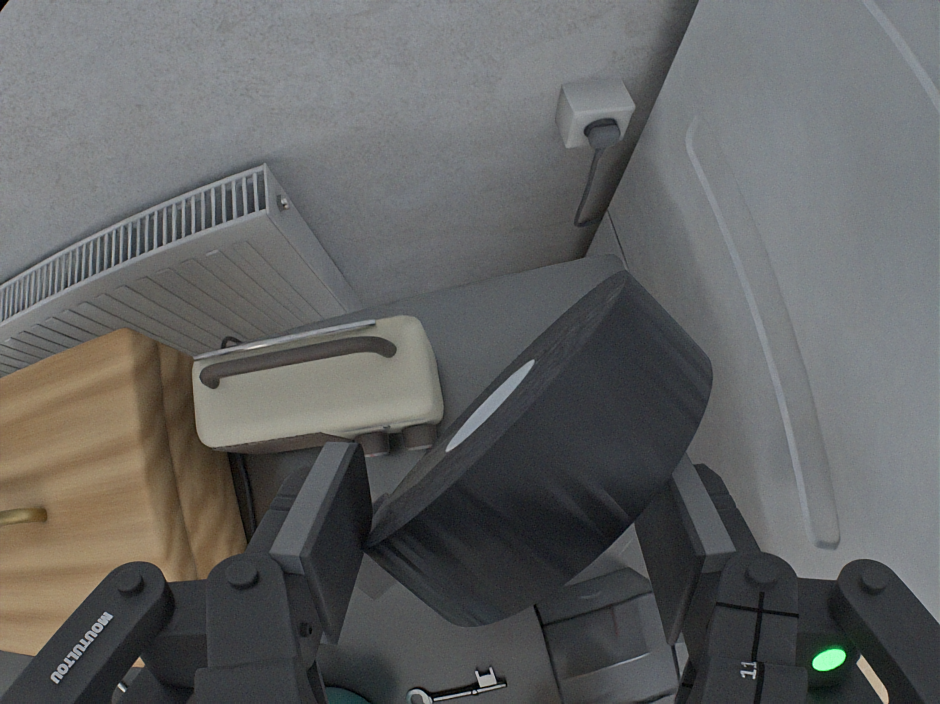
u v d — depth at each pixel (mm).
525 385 101
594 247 922
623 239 767
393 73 466
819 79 268
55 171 396
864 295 298
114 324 602
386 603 363
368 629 359
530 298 406
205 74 379
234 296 645
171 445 298
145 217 495
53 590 239
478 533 82
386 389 294
